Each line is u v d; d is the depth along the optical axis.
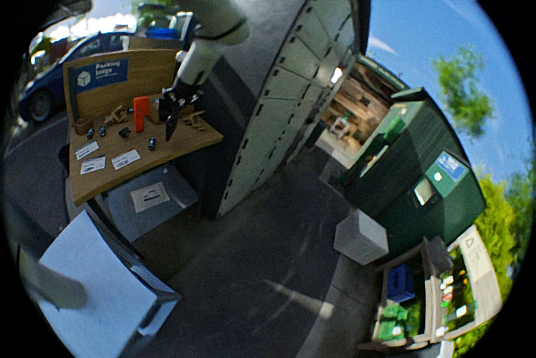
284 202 1.837
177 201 0.927
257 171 1.214
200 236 1.141
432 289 0.522
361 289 1.254
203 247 1.086
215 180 0.950
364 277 1.398
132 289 0.208
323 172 2.804
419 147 1.486
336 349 0.659
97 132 0.368
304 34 0.428
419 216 1.162
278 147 1.256
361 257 1.491
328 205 2.146
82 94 0.266
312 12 0.344
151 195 0.843
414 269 1.156
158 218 0.780
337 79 1.306
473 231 0.517
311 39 0.483
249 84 0.561
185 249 1.004
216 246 1.140
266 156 1.141
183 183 1.048
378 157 2.025
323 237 1.666
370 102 6.013
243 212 1.503
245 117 0.638
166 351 0.354
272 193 1.864
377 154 2.148
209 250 1.089
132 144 0.433
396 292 0.969
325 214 1.977
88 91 0.289
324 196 2.266
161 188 0.923
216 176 0.926
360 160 2.708
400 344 0.343
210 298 0.812
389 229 1.583
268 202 1.735
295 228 1.614
